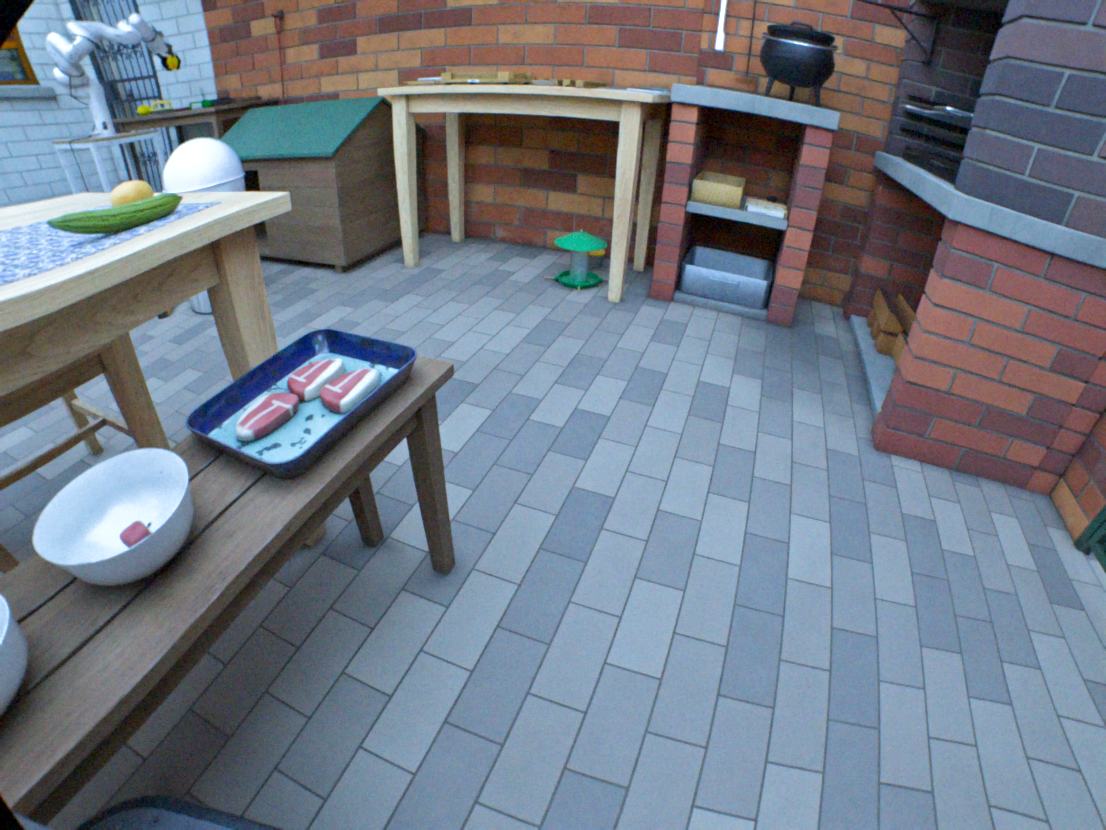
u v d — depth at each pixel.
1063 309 1.052
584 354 1.821
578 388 1.640
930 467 1.414
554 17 2.082
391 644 0.894
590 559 1.098
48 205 0.781
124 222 0.569
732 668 0.897
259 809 0.612
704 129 2.077
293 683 0.798
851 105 1.900
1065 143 0.873
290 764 0.679
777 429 1.527
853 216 2.159
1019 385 1.199
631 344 1.904
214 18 2.512
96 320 0.520
